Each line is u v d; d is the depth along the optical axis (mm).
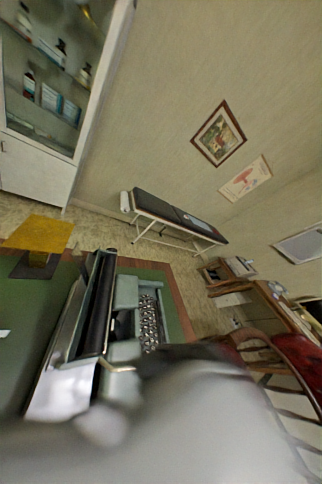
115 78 902
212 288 2116
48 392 185
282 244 1769
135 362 66
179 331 438
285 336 739
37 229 251
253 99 1116
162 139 1252
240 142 1387
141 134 1192
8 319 251
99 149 1236
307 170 1868
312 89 1125
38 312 281
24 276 305
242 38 851
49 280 335
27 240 226
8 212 1129
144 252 1799
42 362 220
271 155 1580
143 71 896
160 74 919
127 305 313
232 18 786
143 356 68
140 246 1848
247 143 1414
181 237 2834
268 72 997
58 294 324
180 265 2080
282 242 1777
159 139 1248
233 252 2330
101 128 1111
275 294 1407
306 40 900
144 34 782
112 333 312
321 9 810
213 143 1353
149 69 893
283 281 1704
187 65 906
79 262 174
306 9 801
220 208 2256
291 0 769
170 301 511
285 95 1129
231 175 1726
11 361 220
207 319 1538
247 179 1818
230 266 1868
